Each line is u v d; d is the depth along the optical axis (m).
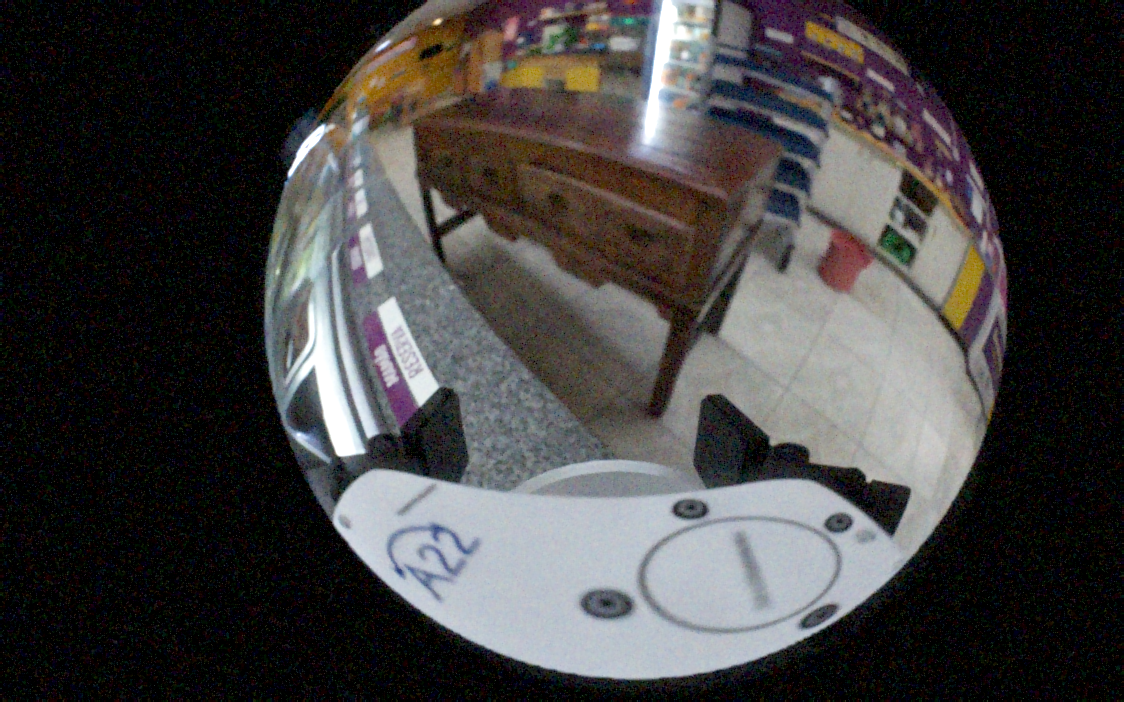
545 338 1.358
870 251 2.164
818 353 1.436
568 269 0.953
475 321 0.235
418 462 0.068
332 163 0.382
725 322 1.513
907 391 1.291
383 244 0.289
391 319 0.223
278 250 0.258
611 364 1.309
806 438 1.134
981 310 1.199
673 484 0.122
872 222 1.988
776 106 1.258
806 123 1.262
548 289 1.545
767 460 0.076
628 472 0.121
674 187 0.623
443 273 0.266
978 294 1.212
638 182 0.660
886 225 2.269
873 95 1.632
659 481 0.123
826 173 2.090
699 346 1.408
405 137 3.432
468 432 0.177
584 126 0.747
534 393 0.203
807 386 1.306
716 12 1.651
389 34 1.259
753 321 1.534
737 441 0.089
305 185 0.595
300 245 0.293
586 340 1.374
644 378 1.281
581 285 1.583
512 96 1.070
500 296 1.487
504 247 1.727
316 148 0.270
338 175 0.415
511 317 1.412
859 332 1.559
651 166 0.603
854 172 1.897
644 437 1.116
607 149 0.641
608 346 1.365
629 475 0.123
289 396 0.129
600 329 1.420
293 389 0.141
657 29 2.108
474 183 0.966
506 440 0.178
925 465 0.938
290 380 0.142
